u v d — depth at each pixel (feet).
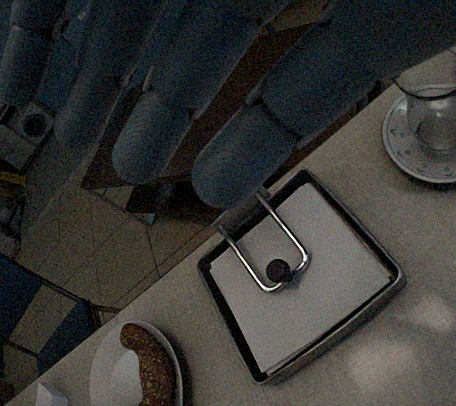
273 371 0.760
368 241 0.820
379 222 0.842
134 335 1.004
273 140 0.170
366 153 0.959
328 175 1.010
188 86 0.196
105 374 1.139
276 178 3.691
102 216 6.771
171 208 4.552
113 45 0.197
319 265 0.818
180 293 1.151
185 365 0.995
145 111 0.213
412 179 0.829
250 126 0.170
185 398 0.932
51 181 10.315
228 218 0.983
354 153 0.986
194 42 0.173
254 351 0.809
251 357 0.844
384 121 0.890
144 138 0.218
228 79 3.492
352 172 0.962
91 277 6.027
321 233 0.856
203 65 0.184
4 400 5.969
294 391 0.760
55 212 8.746
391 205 0.840
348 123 1.050
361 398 0.652
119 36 0.192
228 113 3.179
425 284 0.691
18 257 9.547
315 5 5.900
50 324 6.338
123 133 0.224
